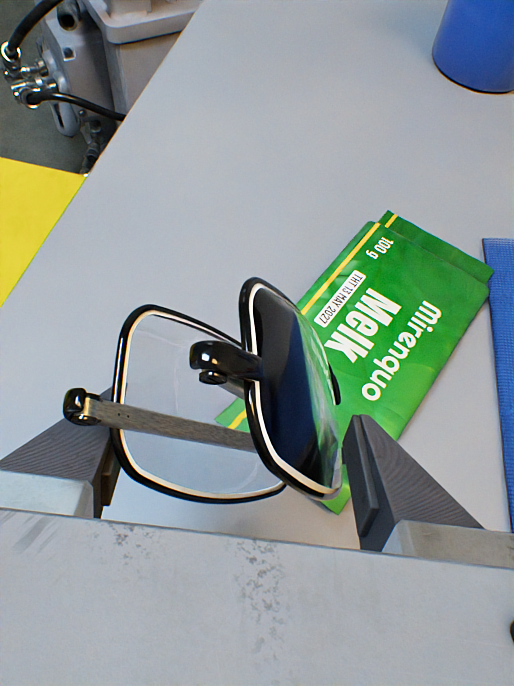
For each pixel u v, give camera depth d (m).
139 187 0.310
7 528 0.074
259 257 0.290
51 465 0.104
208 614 0.069
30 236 0.636
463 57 0.365
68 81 0.959
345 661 0.067
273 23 0.405
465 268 0.289
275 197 0.314
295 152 0.334
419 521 0.108
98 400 0.102
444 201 0.322
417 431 0.246
